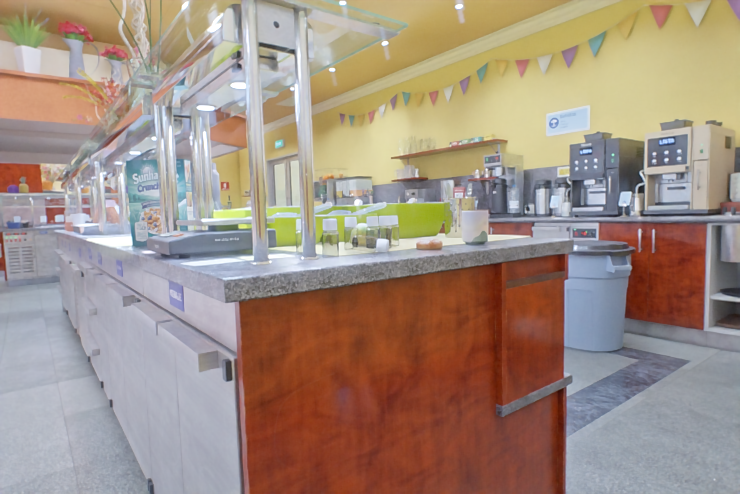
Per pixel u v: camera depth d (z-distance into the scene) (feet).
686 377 8.447
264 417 2.544
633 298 11.205
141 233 5.149
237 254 3.734
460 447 3.583
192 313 3.210
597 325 9.977
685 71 11.809
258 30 2.859
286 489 2.649
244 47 2.805
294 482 2.680
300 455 2.697
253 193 2.867
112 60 14.399
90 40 14.285
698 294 10.107
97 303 7.498
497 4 13.855
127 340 5.319
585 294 10.007
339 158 24.857
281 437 2.614
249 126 2.837
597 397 7.685
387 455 3.118
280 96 23.899
